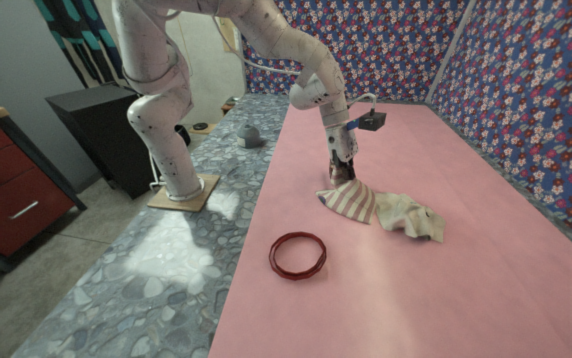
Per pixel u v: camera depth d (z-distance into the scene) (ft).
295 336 1.292
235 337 1.288
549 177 2.137
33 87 4.951
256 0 1.168
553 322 1.349
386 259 1.688
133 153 5.574
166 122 1.663
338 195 2.062
